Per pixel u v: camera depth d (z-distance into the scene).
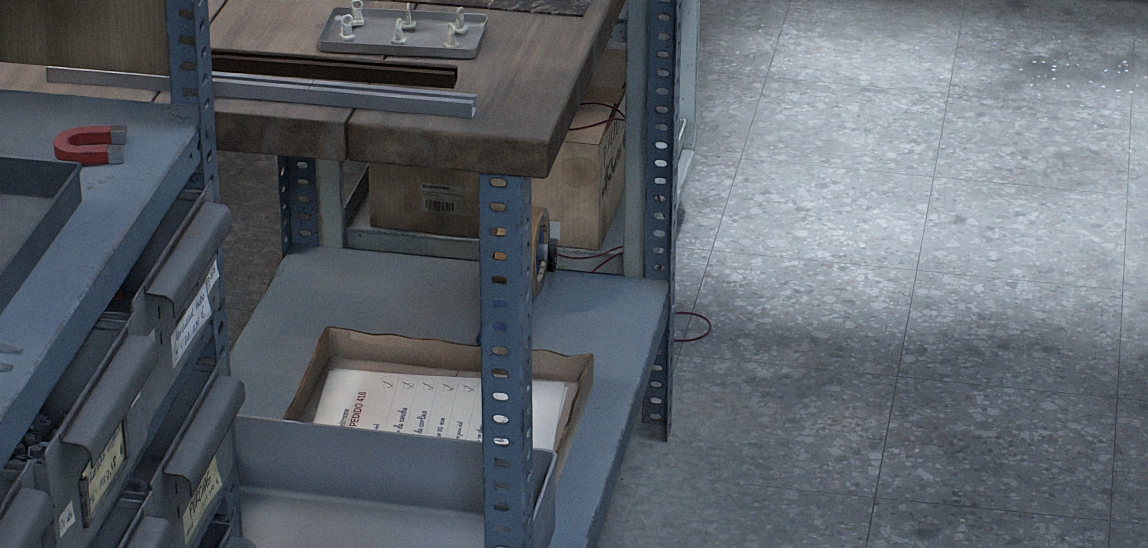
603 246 3.832
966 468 3.675
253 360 3.431
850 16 4.906
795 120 4.544
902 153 4.455
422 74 2.551
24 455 2.248
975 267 4.142
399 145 2.493
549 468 3.066
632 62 3.601
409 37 2.645
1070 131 4.544
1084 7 4.976
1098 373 3.892
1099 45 4.838
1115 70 4.751
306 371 3.336
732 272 4.107
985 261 4.159
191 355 2.464
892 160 4.433
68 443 2.079
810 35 4.831
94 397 2.134
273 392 3.369
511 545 2.722
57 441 2.075
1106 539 3.540
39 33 2.445
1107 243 4.219
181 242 2.350
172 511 2.399
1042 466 3.684
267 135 2.507
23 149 2.372
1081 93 4.668
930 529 3.550
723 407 3.786
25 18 2.439
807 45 4.795
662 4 3.449
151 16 2.421
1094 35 4.873
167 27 2.421
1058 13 4.949
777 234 4.211
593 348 3.483
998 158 4.451
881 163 4.423
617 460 3.295
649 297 3.596
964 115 4.581
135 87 2.537
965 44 4.821
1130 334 3.987
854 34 4.841
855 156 4.441
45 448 2.244
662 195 3.577
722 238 4.195
